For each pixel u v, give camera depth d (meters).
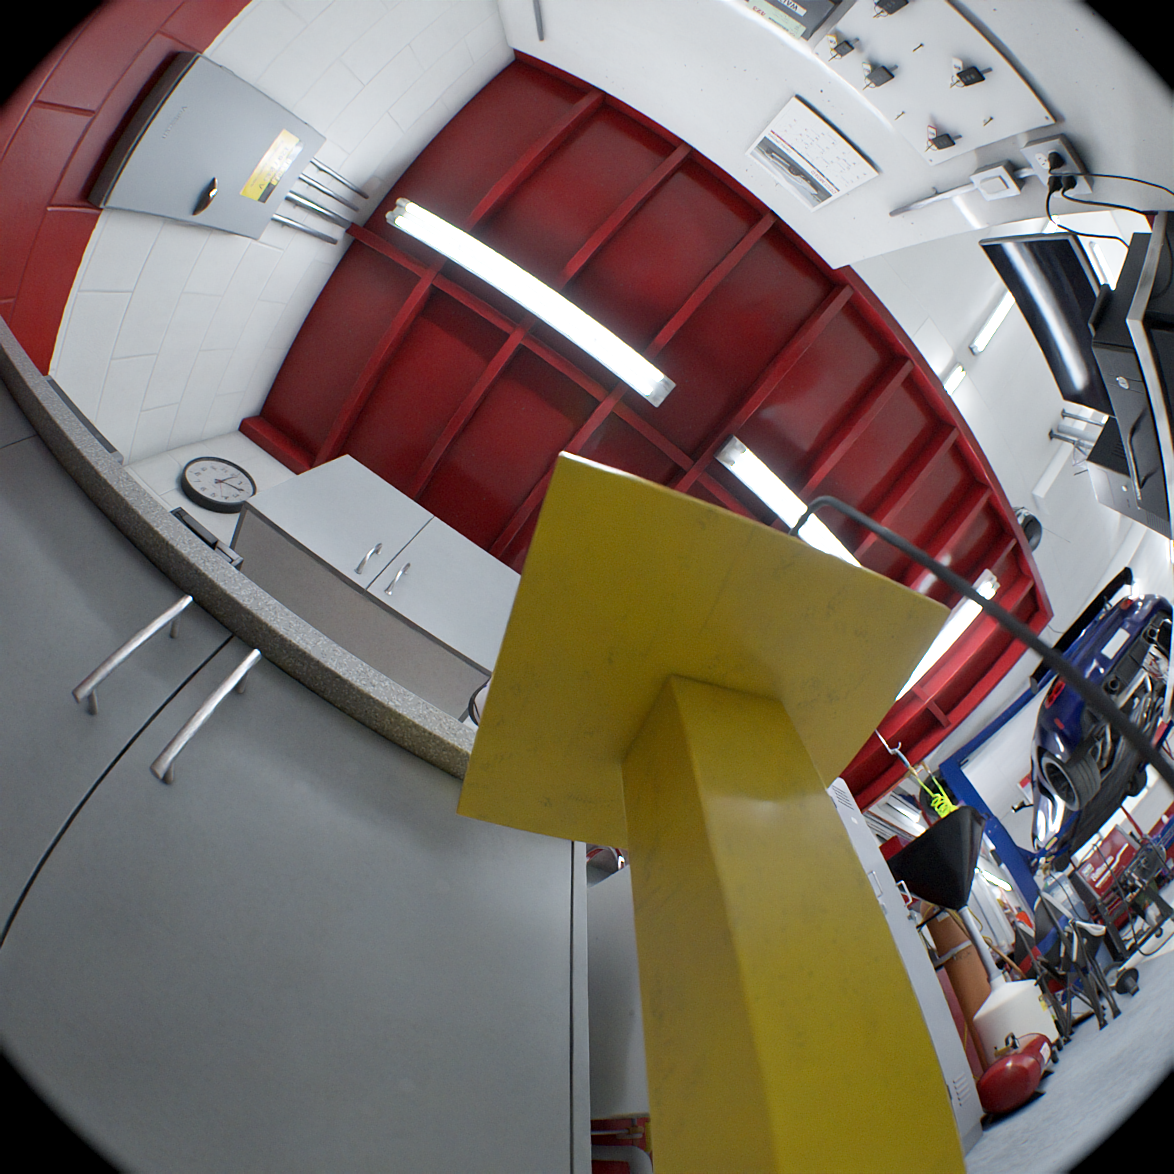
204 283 0.860
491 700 0.337
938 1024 0.677
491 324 1.606
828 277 1.502
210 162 0.489
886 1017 0.113
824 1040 0.106
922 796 4.656
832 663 0.331
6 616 0.175
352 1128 0.124
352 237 1.389
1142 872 1.044
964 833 1.599
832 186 0.928
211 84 0.296
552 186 1.371
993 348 3.123
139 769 0.231
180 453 1.228
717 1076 0.109
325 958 0.236
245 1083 0.108
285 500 1.059
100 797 0.186
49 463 0.286
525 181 1.357
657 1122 0.115
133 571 0.338
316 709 0.419
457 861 0.394
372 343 1.606
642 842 0.273
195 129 0.371
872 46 0.351
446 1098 0.185
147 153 0.312
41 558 0.237
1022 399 3.311
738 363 1.681
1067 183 0.274
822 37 0.412
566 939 0.388
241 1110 0.086
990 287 2.854
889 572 2.074
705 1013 0.140
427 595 1.209
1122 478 0.589
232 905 0.217
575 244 1.481
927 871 1.630
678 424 1.786
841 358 1.657
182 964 0.151
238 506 1.267
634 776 0.329
